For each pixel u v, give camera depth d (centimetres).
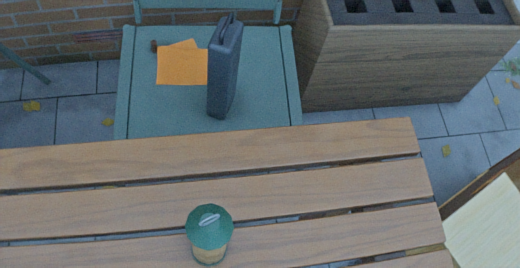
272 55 122.1
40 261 60.8
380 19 126.9
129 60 115.8
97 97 156.1
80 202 65.8
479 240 85.4
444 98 170.0
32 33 141.5
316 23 129.2
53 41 147.6
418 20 128.9
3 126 146.2
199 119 110.5
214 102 103.4
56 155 68.6
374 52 132.2
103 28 146.7
